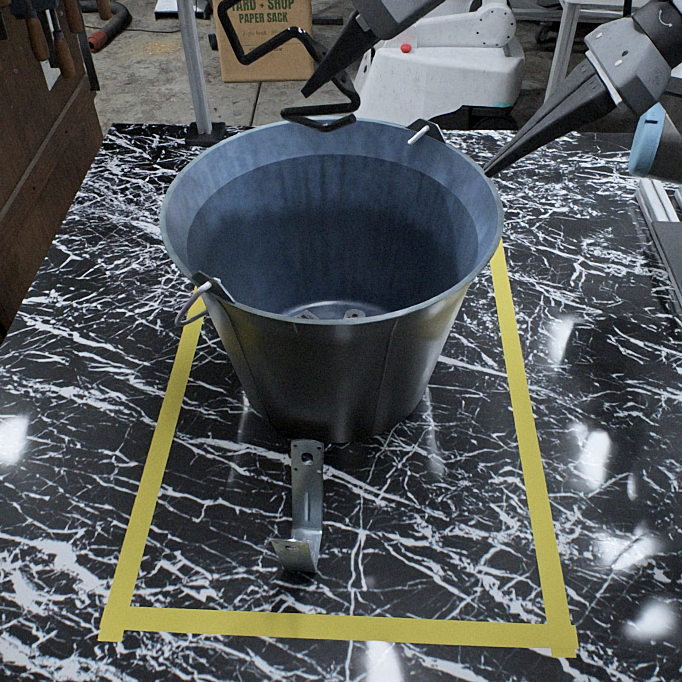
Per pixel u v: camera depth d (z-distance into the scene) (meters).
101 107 2.993
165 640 0.619
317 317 0.882
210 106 2.999
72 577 0.658
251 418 0.784
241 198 0.768
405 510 0.706
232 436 0.767
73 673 0.598
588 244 0.994
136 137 1.185
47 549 0.677
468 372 0.831
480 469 0.739
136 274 0.949
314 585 0.653
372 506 0.708
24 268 1.500
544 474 0.735
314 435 0.748
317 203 0.819
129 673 0.599
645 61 0.515
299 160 0.782
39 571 0.661
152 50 3.362
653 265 0.963
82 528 0.692
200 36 3.469
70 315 0.895
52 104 1.609
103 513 0.704
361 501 0.712
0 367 0.835
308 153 0.780
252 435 0.768
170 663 0.605
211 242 0.742
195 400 0.801
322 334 0.578
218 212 0.746
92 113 1.852
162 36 3.471
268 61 3.081
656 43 0.525
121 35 3.486
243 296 0.821
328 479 0.730
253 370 0.680
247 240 0.798
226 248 0.771
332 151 0.782
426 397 0.805
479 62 2.455
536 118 0.603
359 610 0.637
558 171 1.118
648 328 0.881
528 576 0.660
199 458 0.748
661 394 0.809
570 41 2.018
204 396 0.805
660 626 0.626
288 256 0.848
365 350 0.608
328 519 0.699
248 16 2.932
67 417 0.785
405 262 0.832
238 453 0.752
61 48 1.369
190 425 0.777
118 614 0.634
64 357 0.846
